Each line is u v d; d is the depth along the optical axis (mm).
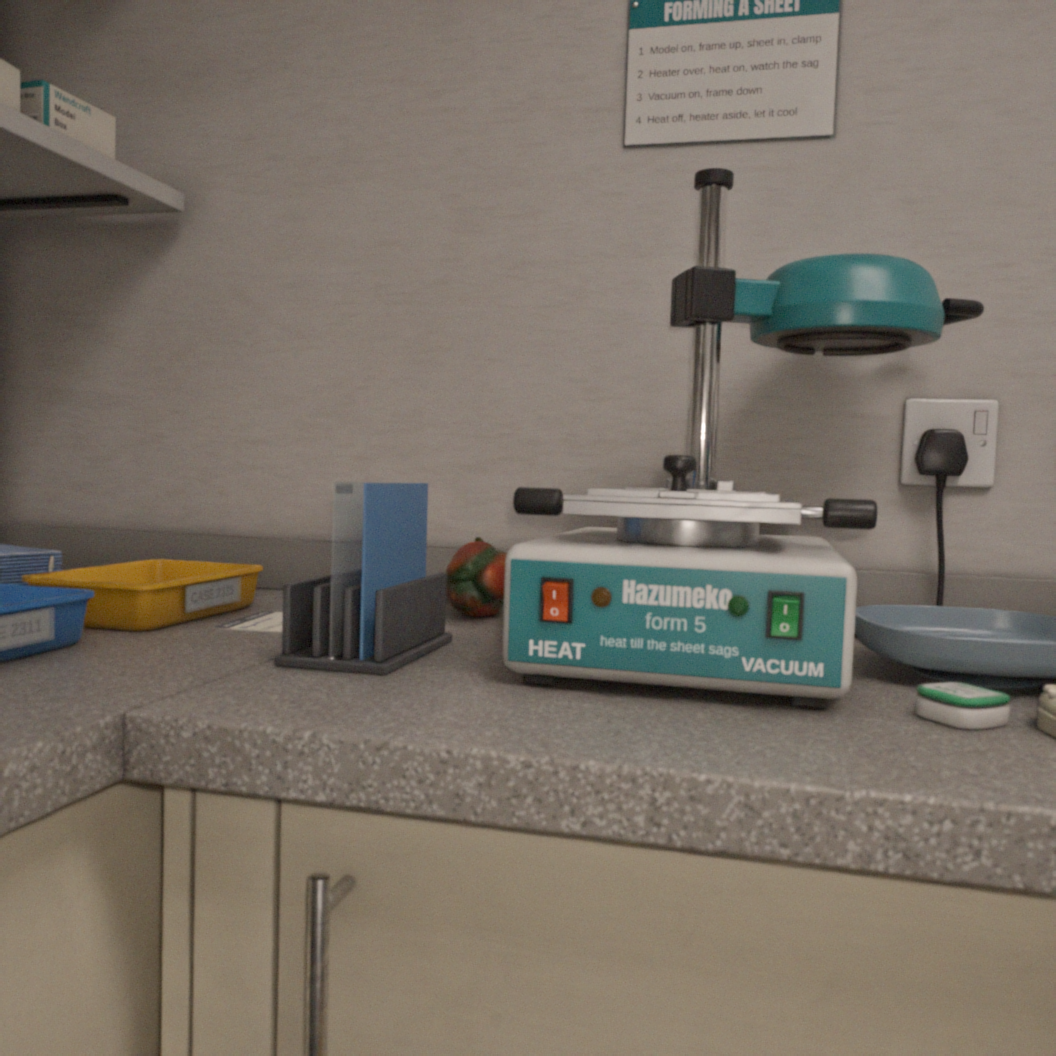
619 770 482
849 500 689
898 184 948
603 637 628
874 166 953
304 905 572
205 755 538
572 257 1030
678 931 519
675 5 989
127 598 804
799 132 965
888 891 491
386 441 1091
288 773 526
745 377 992
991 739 554
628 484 1027
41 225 1188
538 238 1038
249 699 591
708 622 612
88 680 627
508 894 541
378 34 1071
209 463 1147
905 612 828
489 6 1039
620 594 624
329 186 1093
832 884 498
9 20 1185
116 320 1168
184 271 1143
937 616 827
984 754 523
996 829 440
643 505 650
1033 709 634
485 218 1051
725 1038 515
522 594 640
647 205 1008
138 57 1145
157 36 1137
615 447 1028
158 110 1141
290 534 1126
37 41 1177
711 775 472
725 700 631
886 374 959
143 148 1149
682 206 1000
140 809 635
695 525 670
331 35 1084
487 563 928
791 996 506
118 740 549
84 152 953
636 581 621
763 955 508
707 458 833
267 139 1109
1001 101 923
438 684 650
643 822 480
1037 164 918
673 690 655
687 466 626
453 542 1078
